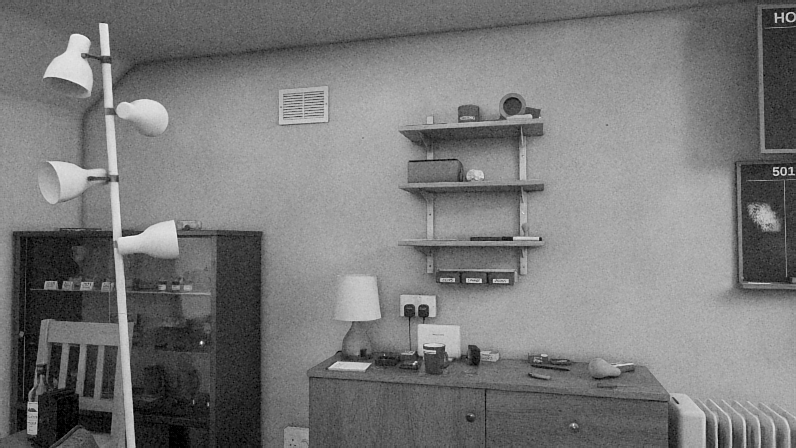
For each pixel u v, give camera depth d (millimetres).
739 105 1972
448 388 1824
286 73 2446
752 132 1959
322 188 2384
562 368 1940
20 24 2103
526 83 2170
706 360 1976
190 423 2102
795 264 1902
